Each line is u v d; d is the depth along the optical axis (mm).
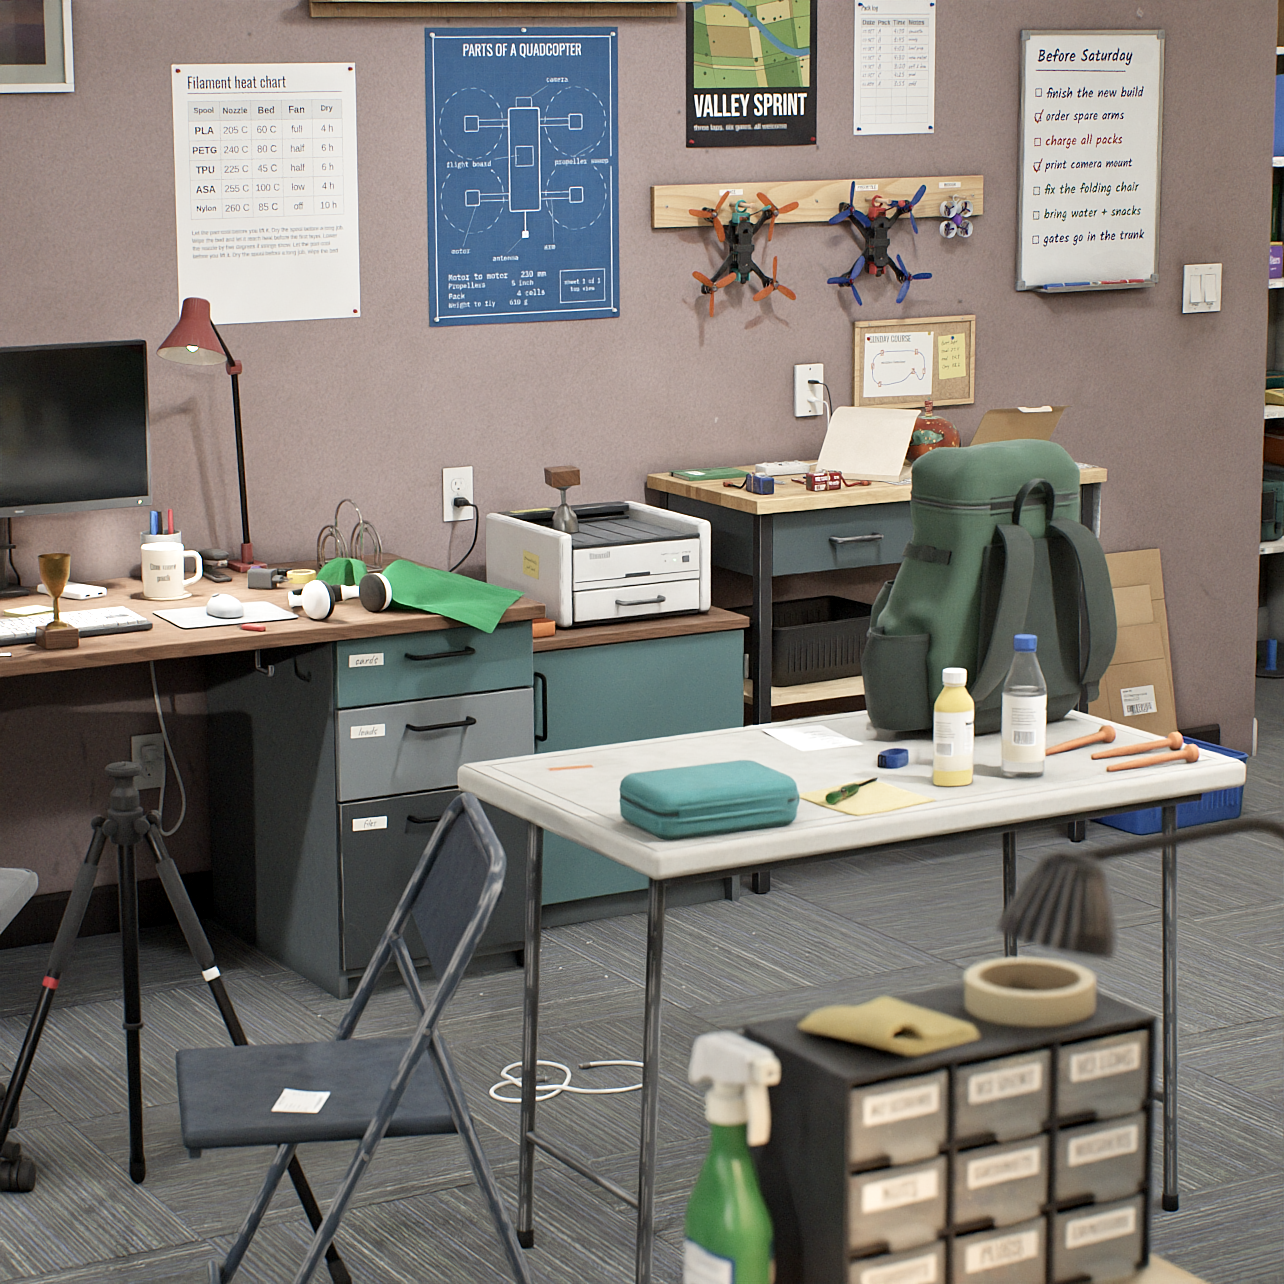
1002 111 7224
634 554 6413
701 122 6823
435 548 6669
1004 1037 2388
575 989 6041
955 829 4452
